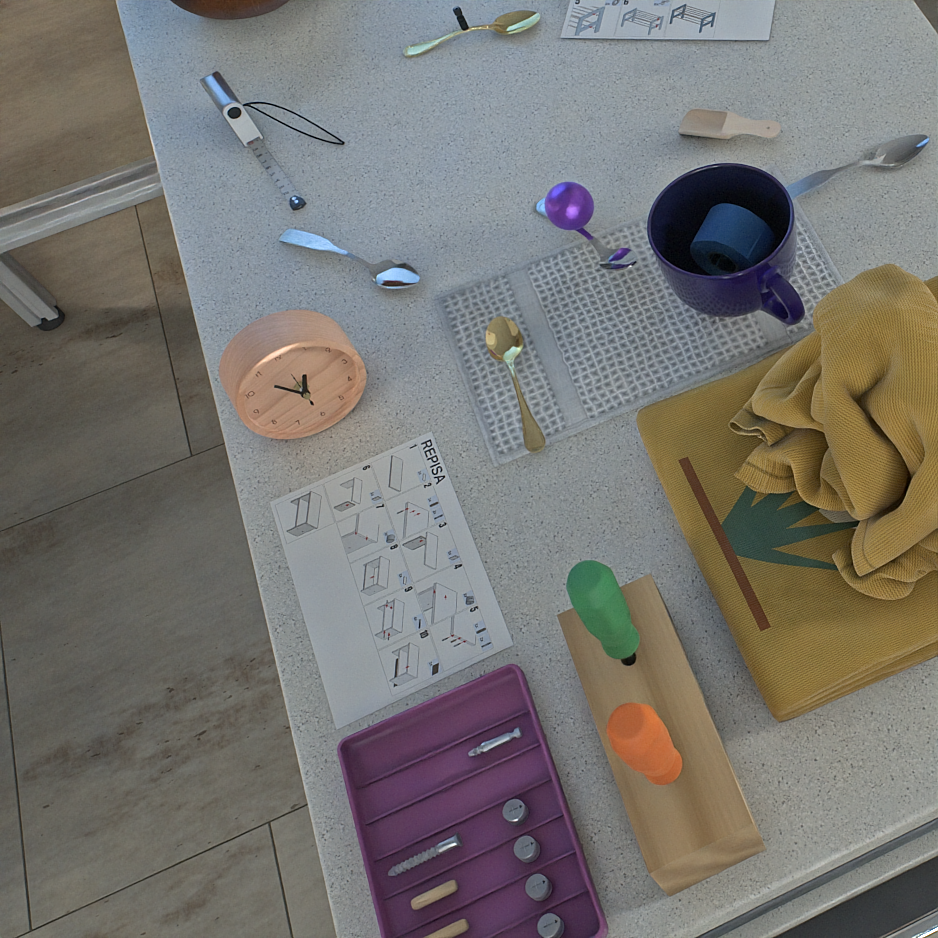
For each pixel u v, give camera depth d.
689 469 0.999
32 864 1.702
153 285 2.188
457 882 0.892
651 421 1.022
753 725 0.934
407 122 1.271
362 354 1.131
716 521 0.976
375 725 0.940
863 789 0.904
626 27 1.314
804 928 1.296
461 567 1.017
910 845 1.311
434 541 1.031
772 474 0.968
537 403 1.087
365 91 1.298
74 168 2.338
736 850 0.860
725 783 0.843
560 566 1.011
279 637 0.999
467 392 1.099
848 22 1.295
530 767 0.928
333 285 1.174
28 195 2.312
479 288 1.155
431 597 1.006
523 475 1.056
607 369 1.099
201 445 2.014
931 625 0.917
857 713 0.932
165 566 1.910
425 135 1.261
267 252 1.199
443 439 1.080
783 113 1.239
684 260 1.129
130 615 1.874
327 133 1.272
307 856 1.677
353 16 1.355
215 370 1.135
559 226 1.157
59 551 1.937
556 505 1.039
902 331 0.870
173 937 1.640
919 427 0.861
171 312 2.154
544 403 1.087
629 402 1.080
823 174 1.178
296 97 1.300
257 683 1.804
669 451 1.007
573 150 1.236
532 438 1.066
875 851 1.278
